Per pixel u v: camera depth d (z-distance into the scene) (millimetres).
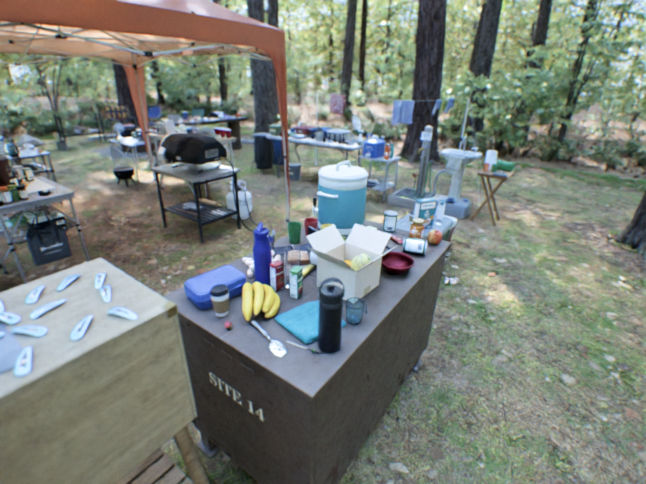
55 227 2578
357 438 1427
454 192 4667
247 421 1238
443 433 1747
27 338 730
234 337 1122
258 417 1176
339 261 1217
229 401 1270
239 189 4277
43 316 801
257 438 1237
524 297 2905
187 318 1208
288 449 1128
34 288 906
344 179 1748
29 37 4056
